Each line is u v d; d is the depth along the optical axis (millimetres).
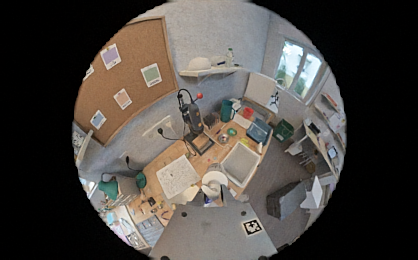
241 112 772
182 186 376
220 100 739
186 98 443
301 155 1014
